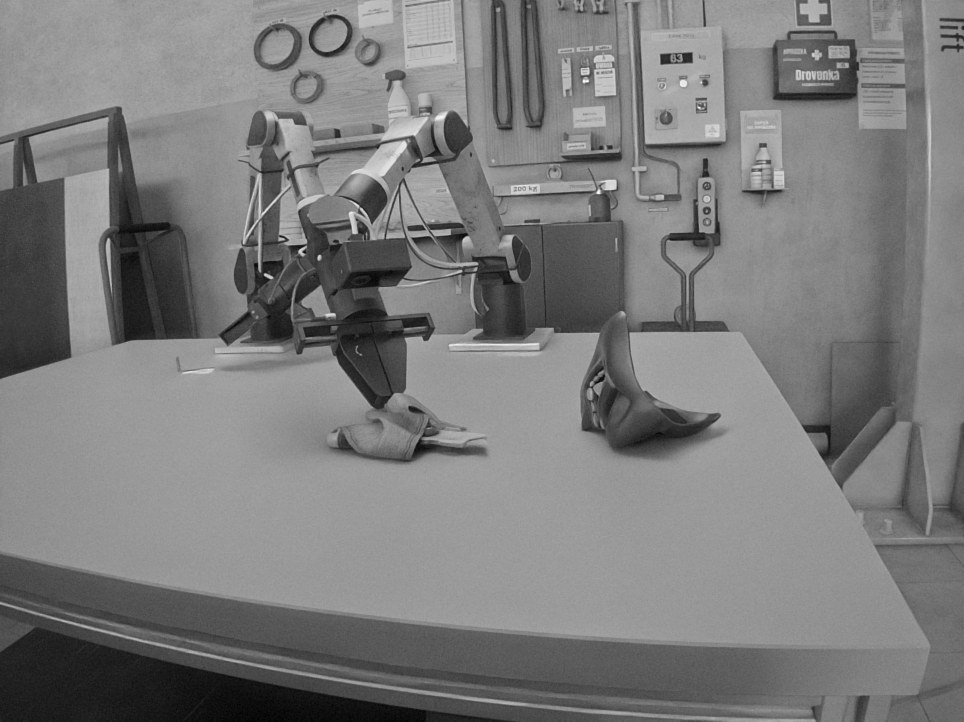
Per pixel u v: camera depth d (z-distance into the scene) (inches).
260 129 42.43
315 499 21.26
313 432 28.32
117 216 95.79
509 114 97.95
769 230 94.90
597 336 46.61
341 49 100.86
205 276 117.71
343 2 100.24
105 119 115.42
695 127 89.49
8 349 102.78
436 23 97.95
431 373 38.14
